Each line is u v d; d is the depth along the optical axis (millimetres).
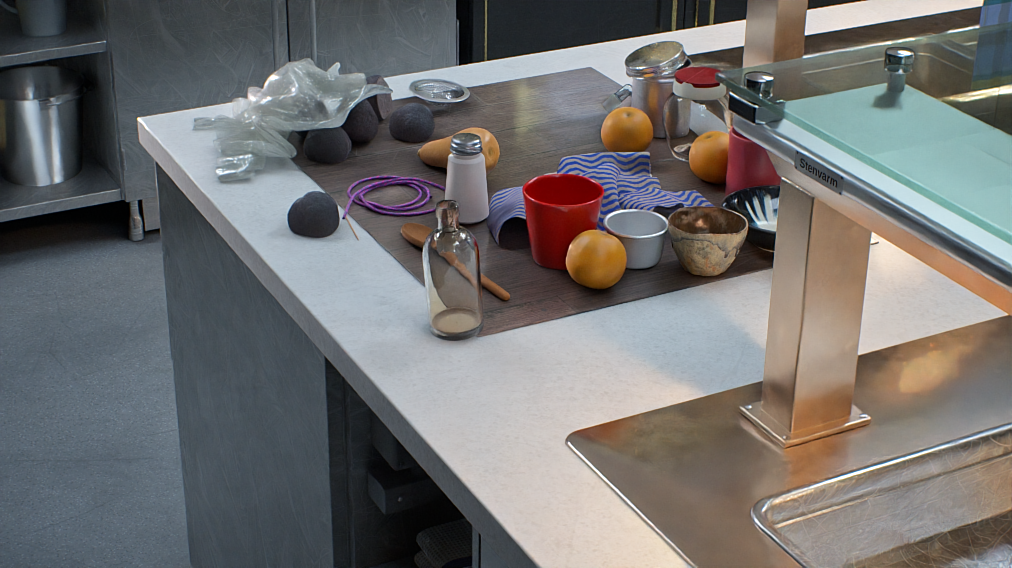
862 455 1694
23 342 3762
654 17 4728
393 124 2420
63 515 3172
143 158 4081
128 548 3082
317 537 2154
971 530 1743
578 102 2566
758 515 1594
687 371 1849
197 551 2754
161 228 2548
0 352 3721
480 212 2165
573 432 1727
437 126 2472
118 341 3771
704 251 2012
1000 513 1762
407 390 1806
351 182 2288
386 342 1899
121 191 4120
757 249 2117
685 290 2021
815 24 2922
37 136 4053
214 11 4015
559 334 1920
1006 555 1710
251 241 2128
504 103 2559
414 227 2140
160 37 3979
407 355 1874
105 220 4337
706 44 2821
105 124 4128
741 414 1762
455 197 2154
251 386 2285
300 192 2264
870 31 2879
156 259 4140
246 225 2170
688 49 2797
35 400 3541
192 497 2711
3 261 4121
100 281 4031
